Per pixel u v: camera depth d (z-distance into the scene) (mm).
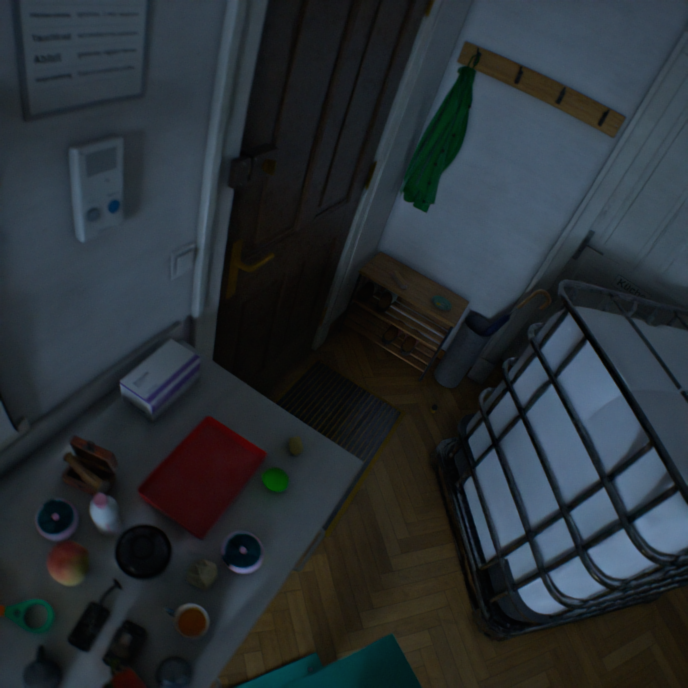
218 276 1242
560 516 1396
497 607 1718
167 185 876
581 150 1885
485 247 2397
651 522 1075
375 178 1950
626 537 1145
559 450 1469
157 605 749
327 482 1051
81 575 703
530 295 2253
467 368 2644
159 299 1076
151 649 690
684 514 1012
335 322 2788
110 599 728
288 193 1378
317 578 1726
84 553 726
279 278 1717
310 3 906
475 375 2844
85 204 684
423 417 2524
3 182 547
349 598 1699
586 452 1347
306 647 1516
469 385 2829
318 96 1190
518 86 1855
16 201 583
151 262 971
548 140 1938
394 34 1343
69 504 808
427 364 2730
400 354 2714
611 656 1736
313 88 1143
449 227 2440
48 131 567
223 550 846
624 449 1206
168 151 821
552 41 1690
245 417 1117
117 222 776
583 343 1393
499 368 3038
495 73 1872
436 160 2122
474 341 2475
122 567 720
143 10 576
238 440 1052
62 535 762
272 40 877
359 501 2038
